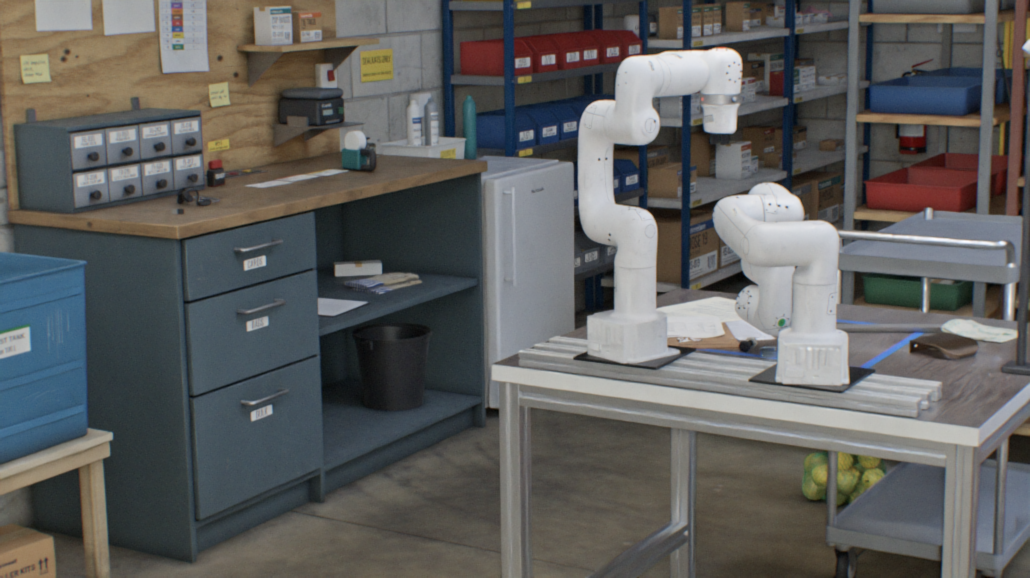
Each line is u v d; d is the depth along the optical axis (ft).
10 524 14.395
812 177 29.097
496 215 18.606
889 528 13.905
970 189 16.854
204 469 14.650
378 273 18.774
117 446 14.924
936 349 11.116
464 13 21.402
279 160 18.273
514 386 10.853
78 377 13.600
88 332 14.857
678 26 23.865
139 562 14.741
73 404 13.586
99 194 14.924
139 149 15.452
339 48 18.681
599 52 22.727
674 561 13.505
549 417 19.185
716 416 10.137
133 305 14.517
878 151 30.617
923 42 29.852
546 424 18.901
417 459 17.650
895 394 9.626
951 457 9.421
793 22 26.833
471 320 18.618
